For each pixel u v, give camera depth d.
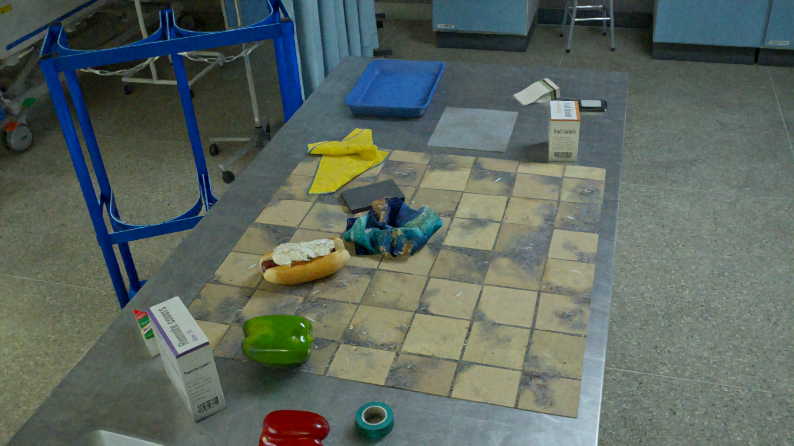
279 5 2.354
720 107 3.750
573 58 4.367
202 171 2.578
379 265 1.353
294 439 0.949
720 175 3.217
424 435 1.031
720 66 4.168
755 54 4.229
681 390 2.227
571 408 1.054
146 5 4.951
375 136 1.772
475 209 1.488
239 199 1.571
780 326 2.428
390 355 1.162
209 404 1.070
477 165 1.631
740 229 2.883
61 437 1.060
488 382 1.104
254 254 1.402
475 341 1.177
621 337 2.429
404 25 4.985
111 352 1.202
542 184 1.552
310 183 1.606
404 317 1.233
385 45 4.699
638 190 3.153
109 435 1.014
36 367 2.458
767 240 2.815
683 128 3.587
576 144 1.603
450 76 2.040
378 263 1.359
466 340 1.180
